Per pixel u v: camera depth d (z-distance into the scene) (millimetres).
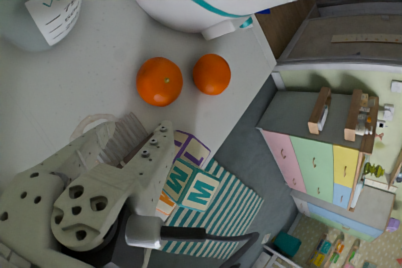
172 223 1169
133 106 190
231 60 264
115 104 177
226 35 250
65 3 71
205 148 211
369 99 966
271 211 2121
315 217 2432
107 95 170
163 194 187
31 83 120
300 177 1687
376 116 867
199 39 224
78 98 152
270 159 1817
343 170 1099
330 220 2080
